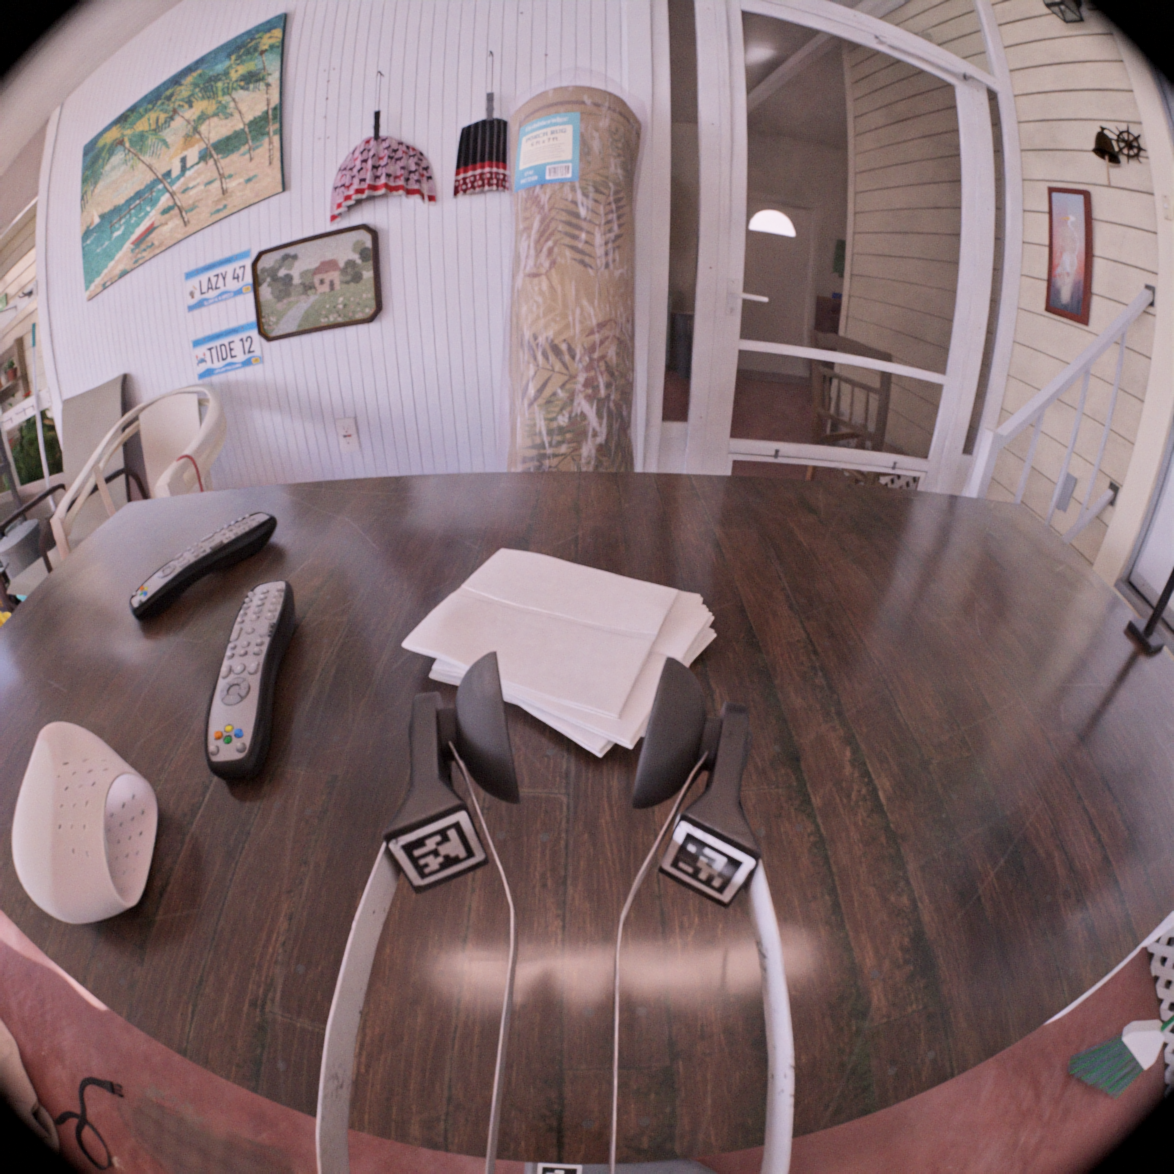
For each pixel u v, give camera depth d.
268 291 1.177
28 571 1.129
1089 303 0.764
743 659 0.403
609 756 0.328
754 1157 0.409
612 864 0.263
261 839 0.255
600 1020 0.186
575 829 0.282
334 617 0.445
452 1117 0.135
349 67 0.777
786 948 0.211
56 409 1.264
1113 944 0.131
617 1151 0.123
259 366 1.325
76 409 1.256
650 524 0.589
